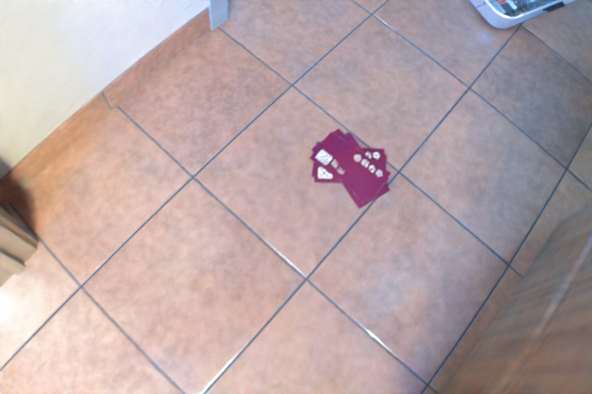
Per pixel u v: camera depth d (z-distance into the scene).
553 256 0.941
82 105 0.982
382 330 0.958
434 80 1.202
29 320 0.885
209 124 1.087
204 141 1.070
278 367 0.910
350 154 1.088
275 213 1.026
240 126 1.093
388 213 1.053
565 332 0.652
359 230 1.032
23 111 0.842
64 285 0.919
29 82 0.807
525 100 1.215
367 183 1.066
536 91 1.231
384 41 1.231
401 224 1.047
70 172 1.008
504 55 1.265
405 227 1.045
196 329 0.920
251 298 0.954
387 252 1.020
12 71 0.755
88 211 0.982
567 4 1.386
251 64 1.159
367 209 1.054
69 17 0.785
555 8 1.269
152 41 1.034
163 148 1.055
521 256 1.050
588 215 0.921
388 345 0.948
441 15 1.291
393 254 1.020
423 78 1.200
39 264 0.928
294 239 1.009
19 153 0.907
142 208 0.998
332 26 1.230
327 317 0.957
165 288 0.942
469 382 0.828
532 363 0.673
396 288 0.993
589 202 1.123
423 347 0.953
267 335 0.931
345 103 1.146
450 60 1.233
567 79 1.264
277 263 0.986
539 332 0.752
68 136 0.999
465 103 1.187
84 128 1.029
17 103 0.815
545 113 1.208
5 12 0.662
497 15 1.238
